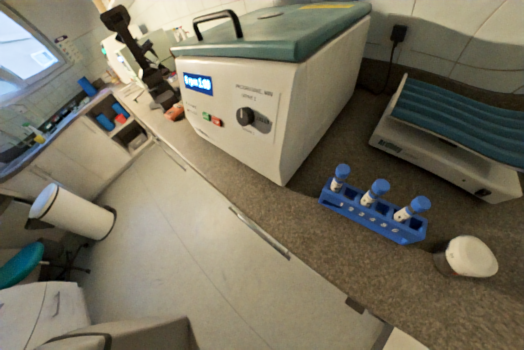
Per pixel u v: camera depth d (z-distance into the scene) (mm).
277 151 255
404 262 214
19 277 756
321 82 241
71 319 768
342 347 658
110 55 1032
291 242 275
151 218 1412
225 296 940
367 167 330
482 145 184
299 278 929
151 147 2102
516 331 135
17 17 949
